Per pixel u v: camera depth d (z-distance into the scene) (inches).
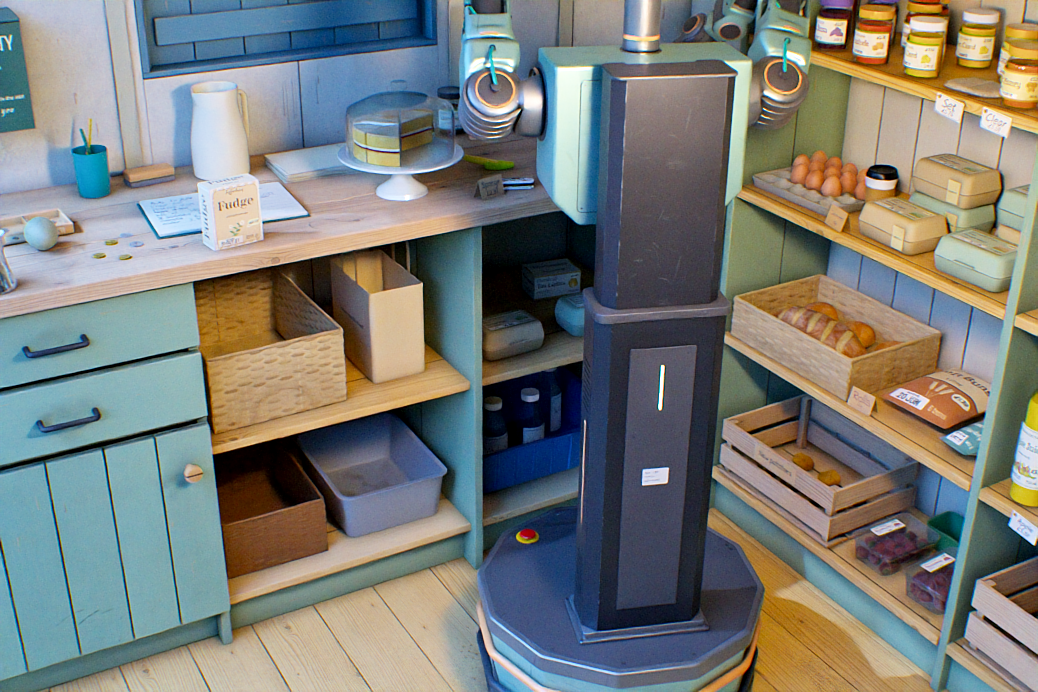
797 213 103.96
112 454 92.81
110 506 94.40
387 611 110.14
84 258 89.99
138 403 92.26
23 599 93.78
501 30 82.09
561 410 132.75
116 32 101.98
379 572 113.21
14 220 95.32
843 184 106.08
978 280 89.83
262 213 97.43
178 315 91.14
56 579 94.53
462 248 103.56
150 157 107.77
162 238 93.43
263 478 119.79
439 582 113.98
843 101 112.54
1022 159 97.52
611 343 80.88
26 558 92.60
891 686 101.61
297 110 112.80
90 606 96.88
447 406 113.31
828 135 113.24
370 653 105.06
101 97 103.72
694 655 89.86
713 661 90.18
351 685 101.48
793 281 117.09
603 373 82.12
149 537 97.12
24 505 90.89
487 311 120.97
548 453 120.18
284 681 101.85
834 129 113.32
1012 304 86.06
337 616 109.45
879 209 97.25
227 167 105.12
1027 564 97.13
